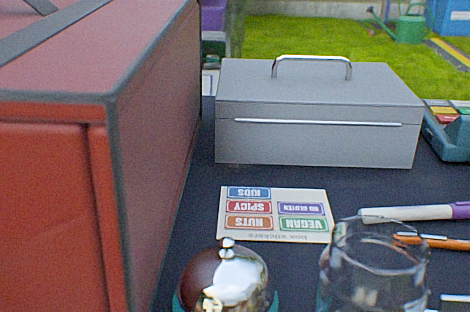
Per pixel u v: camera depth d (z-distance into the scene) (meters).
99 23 0.415
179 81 0.491
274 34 4.450
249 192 0.542
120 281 0.312
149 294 0.379
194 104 0.633
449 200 0.543
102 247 0.304
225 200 0.528
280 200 0.530
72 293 0.318
